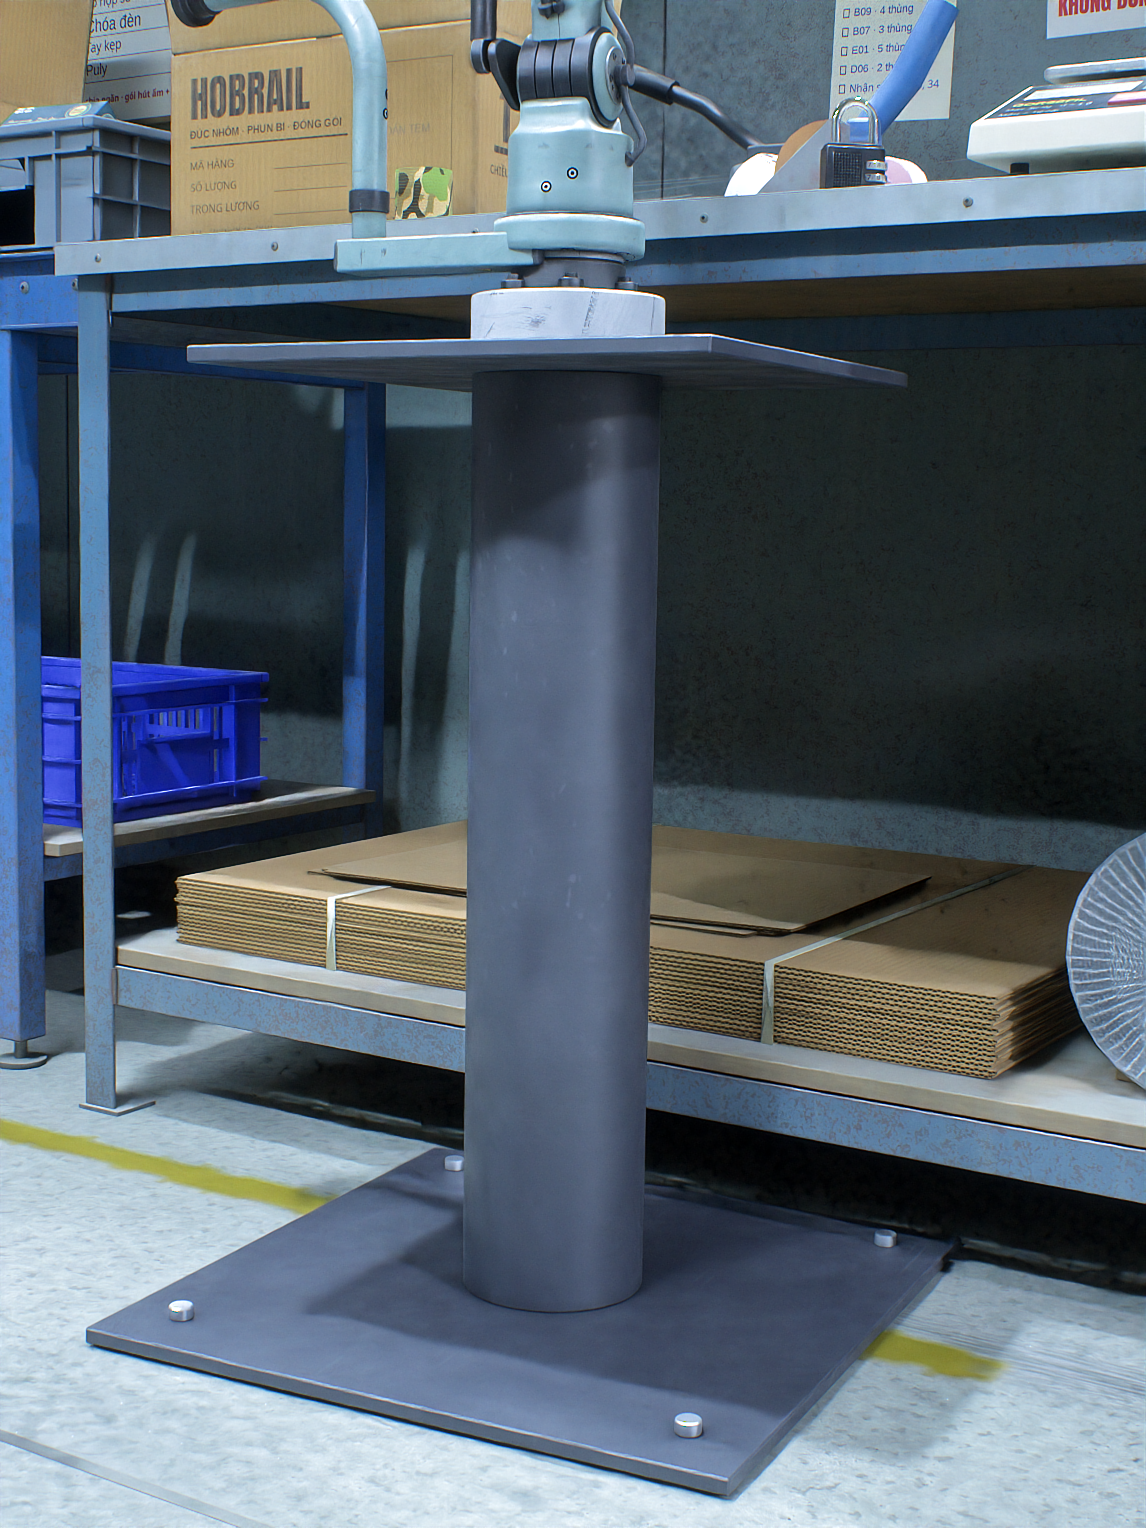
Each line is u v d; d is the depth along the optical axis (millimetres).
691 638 2605
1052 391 2331
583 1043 1576
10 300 2241
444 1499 1329
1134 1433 1440
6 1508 1306
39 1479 1346
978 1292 1697
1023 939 1904
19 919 2285
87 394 2075
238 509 2981
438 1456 1390
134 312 2126
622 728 1561
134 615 3107
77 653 3177
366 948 2023
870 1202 1913
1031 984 1749
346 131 2003
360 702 2766
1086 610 2333
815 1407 1475
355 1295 1626
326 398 2878
